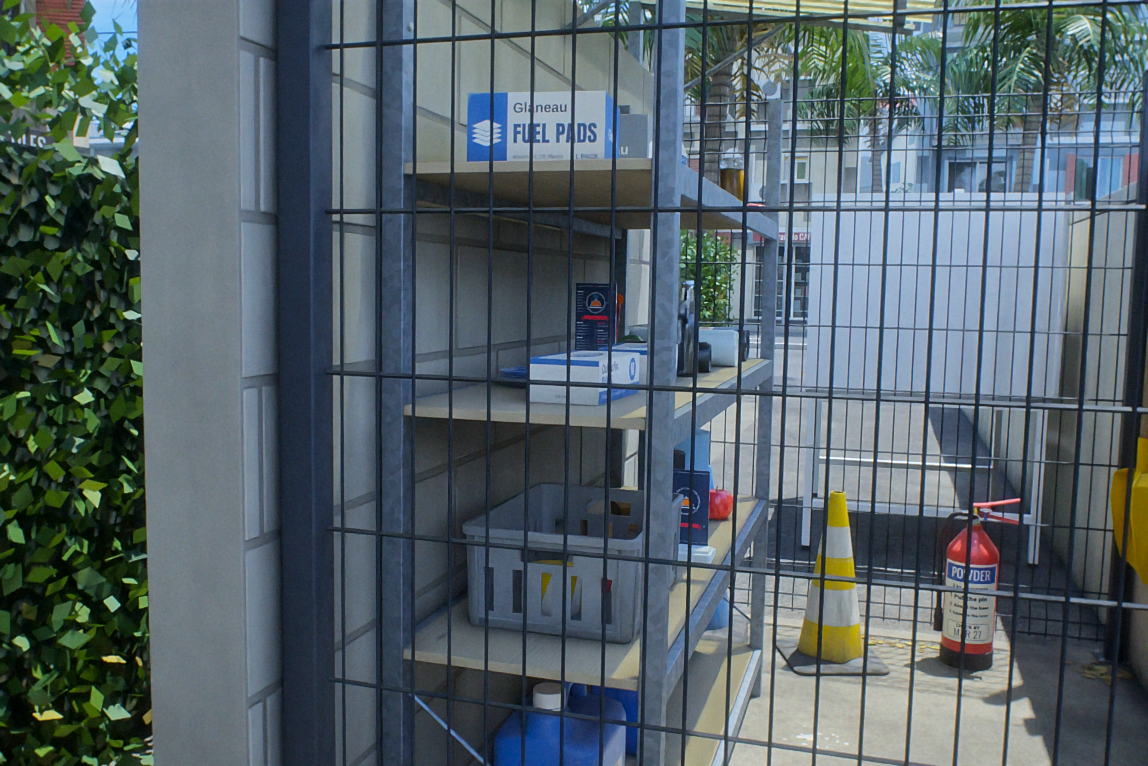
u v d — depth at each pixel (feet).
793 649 10.211
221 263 3.931
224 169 3.891
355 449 4.846
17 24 6.706
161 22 3.921
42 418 6.844
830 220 13.840
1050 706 9.001
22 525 6.718
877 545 14.727
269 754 4.251
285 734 4.267
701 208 3.632
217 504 4.033
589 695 6.003
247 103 3.903
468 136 5.158
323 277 4.116
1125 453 9.913
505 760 5.439
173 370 4.041
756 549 9.035
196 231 3.953
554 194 5.848
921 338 13.658
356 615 4.920
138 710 7.919
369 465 4.987
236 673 4.077
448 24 5.626
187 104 3.916
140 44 3.958
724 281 32.322
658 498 4.638
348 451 4.782
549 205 6.652
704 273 30.121
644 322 10.566
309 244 4.029
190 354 4.010
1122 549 3.310
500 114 5.118
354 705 4.936
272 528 4.203
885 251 3.452
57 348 6.944
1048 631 11.045
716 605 6.306
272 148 4.069
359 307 4.819
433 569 5.764
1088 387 12.657
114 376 7.482
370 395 4.965
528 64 6.875
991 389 13.443
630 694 6.913
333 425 4.639
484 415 4.875
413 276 3.988
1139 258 9.729
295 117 4.000
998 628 11.128
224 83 3.859
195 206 3.945
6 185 6.482
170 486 4.095
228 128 3.870
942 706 8.981
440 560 5.852
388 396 5.007
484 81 6.150
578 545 5.232
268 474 4.158
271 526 4.195
